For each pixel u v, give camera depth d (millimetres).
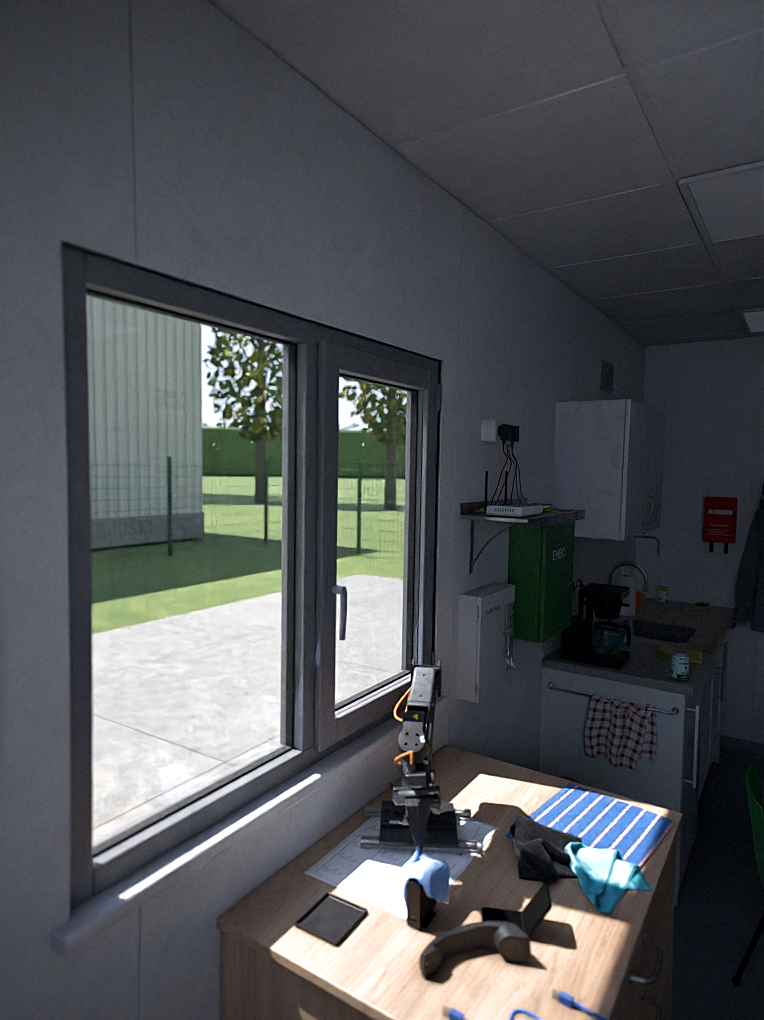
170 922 1241
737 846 3132
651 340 4190
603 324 3497
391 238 1742
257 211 1327
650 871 1514
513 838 1604
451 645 2177
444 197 1970
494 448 2387
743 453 4108
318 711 1583
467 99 1493
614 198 2017
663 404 4344
